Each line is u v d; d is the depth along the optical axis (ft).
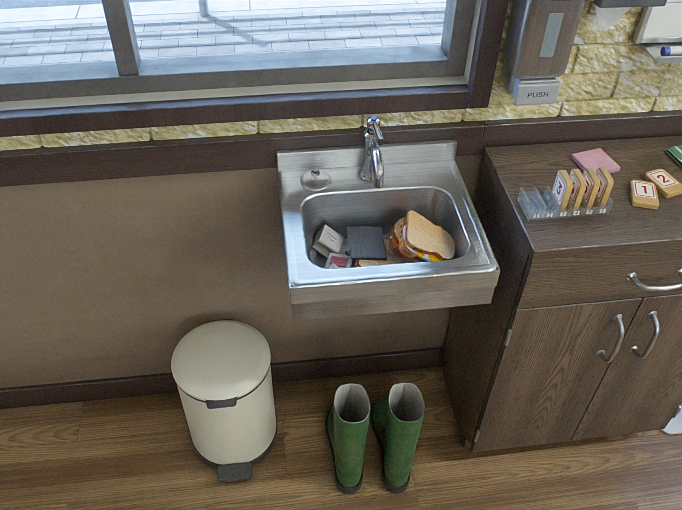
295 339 6.352
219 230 5.254
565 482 6.039
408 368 6.873
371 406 6.578
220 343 5.502
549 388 5.338
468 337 5.743
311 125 4.677
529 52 4.134
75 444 6.220
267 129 4.653
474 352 5.601
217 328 5.648
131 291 5.606
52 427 6.341
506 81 4.460
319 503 5.864
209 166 4.729
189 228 5.198
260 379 5.380
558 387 5.346
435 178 4.757
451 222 4.632
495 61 4.425
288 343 6.382
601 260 4.299
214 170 4.759
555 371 5.170
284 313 6.064
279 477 6.031
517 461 6.181
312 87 4.556
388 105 4.561
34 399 6.425
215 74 4.445
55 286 5.449
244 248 5.427
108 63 4.488
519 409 5.510
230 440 5.709
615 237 4.219
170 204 5.006
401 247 4.364
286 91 4.514
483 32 4.263
